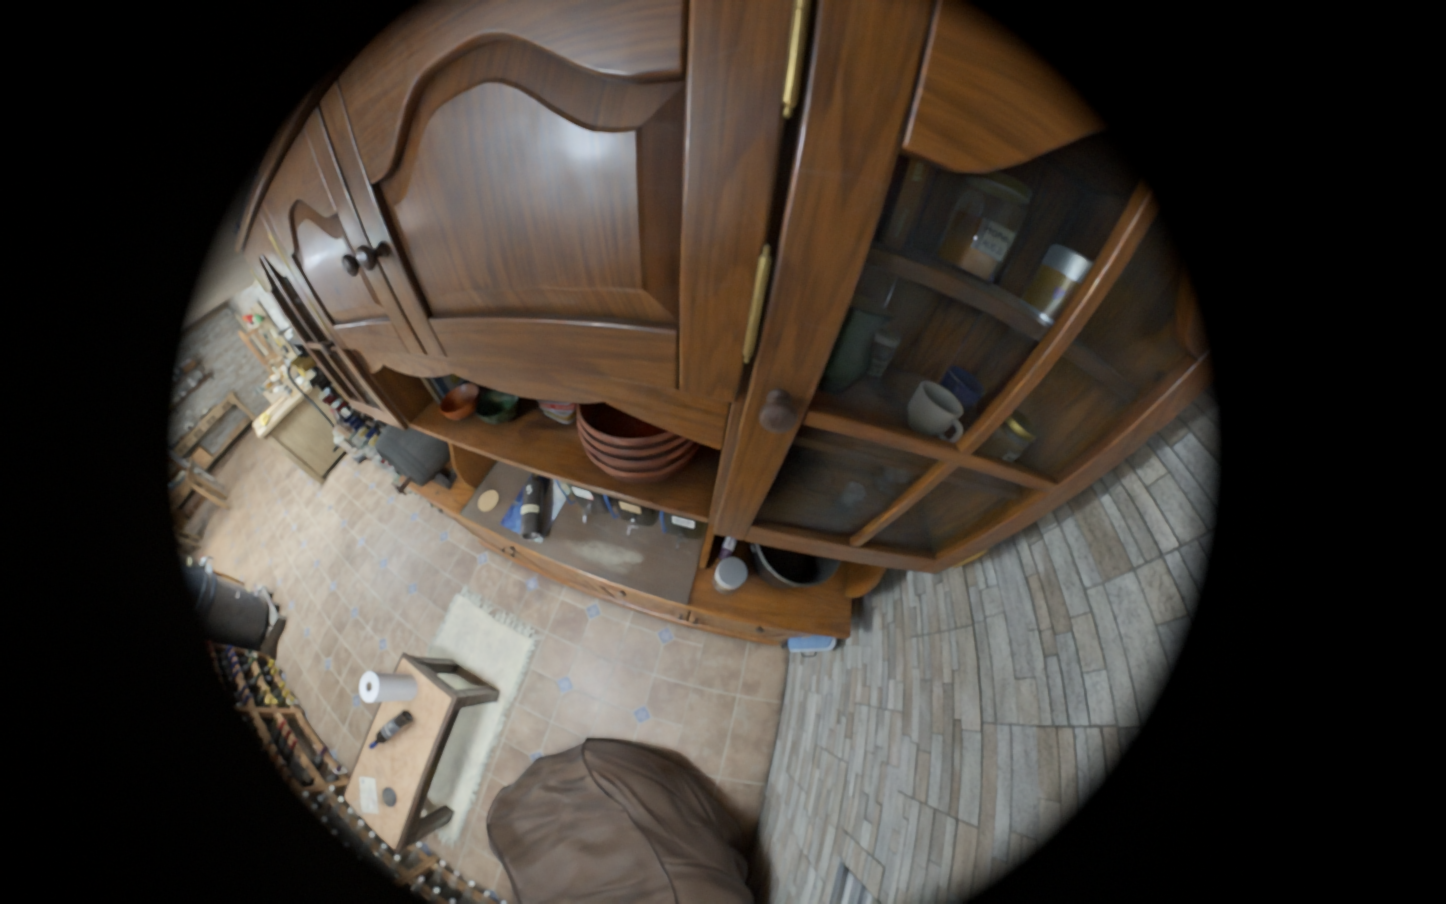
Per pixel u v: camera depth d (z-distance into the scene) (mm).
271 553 1072
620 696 1131
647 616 1424
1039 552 287
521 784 684
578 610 1410
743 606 753
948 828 167
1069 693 142
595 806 614
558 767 739
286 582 993
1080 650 156
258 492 1390
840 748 579
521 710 1006
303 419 1402
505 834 464
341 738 556
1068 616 197
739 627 1061
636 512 811
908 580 644
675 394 297
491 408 640
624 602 1383
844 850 305
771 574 682
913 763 331
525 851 435
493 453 569
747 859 589
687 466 575
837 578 806
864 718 560
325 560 1231
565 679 1154
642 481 521
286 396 1285
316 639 858
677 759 939
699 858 449
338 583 1161
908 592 627
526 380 340
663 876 382
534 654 1214
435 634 1161
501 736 892
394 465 818
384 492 1734
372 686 527
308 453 1491
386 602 1196
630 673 1215
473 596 1363
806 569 819
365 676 539
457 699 740
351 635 979
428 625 1184
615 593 1154
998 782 157
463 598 1335
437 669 928
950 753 271
